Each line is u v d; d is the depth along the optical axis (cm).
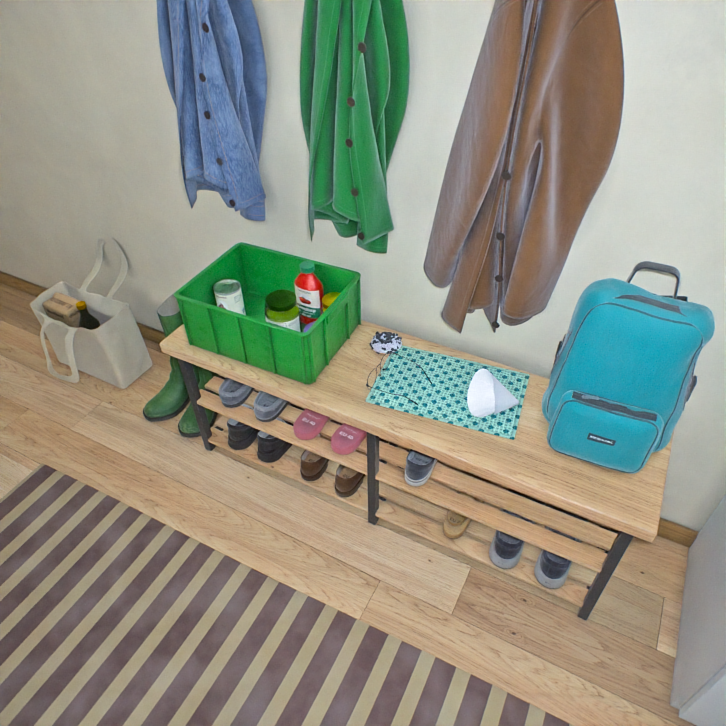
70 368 219.6
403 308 158.8
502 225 111.2
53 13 153.4
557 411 118.9
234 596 151.7
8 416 201.3
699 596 137.1
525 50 90.6
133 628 145.7
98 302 208.6
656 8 93.6
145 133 164.3
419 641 143.2
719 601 122.8
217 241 177.9
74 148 182.9
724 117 98.2
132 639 143.7
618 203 115.0
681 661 134.5
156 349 227.6
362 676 136.9
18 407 204.5
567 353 117.5
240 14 124.0
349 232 144.1
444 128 122.3
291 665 138.8
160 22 120.2
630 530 116.2
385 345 151.9
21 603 150.8
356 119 113.2
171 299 192.0
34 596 152.1
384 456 156.9
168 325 187.1
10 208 222.4
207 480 180.2
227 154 133.5
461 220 113.6
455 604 150.2
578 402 114.4
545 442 131.0
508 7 88.8
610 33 90.0
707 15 91.1
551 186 105.8
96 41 152.3
